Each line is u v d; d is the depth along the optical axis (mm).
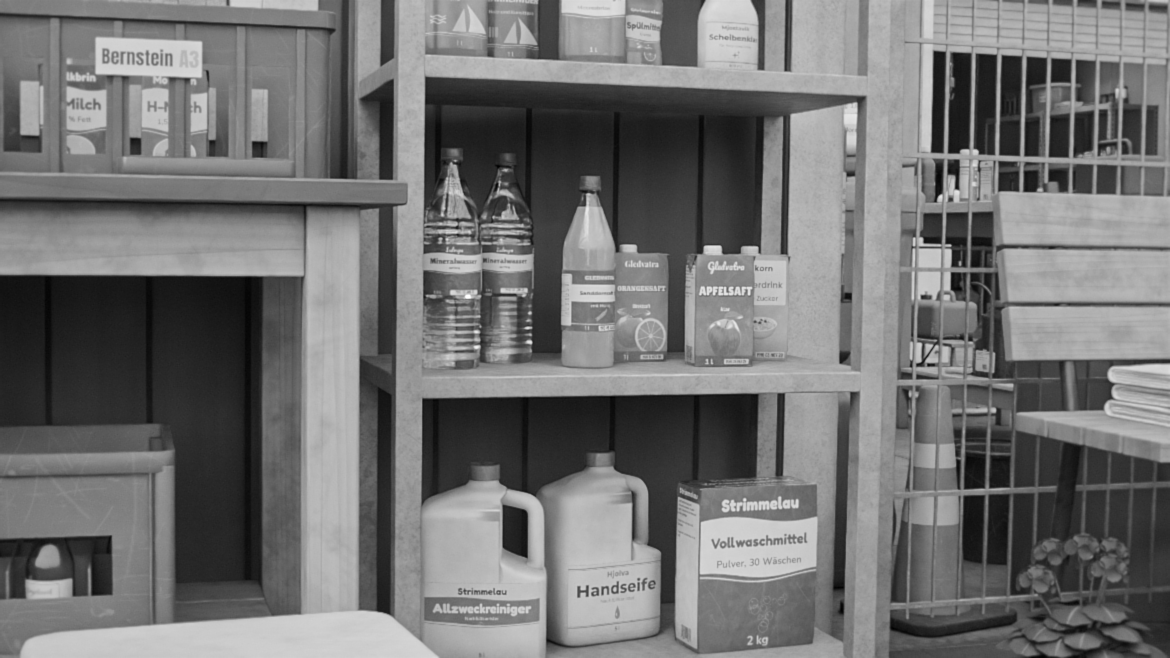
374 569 2471
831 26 2702
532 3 2311
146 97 2176
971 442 3807
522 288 2322
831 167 2718
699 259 2308
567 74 2118
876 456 2283
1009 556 2813
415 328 2078
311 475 1761
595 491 2356
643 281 2386
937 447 2758
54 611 1879
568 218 2595
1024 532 3200
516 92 2263
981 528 3591
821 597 2763
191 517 2450
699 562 2310
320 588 1772
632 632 2392
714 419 2690
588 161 2599
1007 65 14449
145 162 1729
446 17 2172
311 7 2449
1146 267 2709
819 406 2739
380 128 2498
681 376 2191
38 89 2341
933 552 2769
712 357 2320
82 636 1556
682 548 2365
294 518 2377
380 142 2499
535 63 2104
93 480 1883
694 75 2170
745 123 2674
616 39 2242
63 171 1945
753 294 2328
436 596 2209
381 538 2538
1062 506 2657
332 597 1776
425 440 2549
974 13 2727
